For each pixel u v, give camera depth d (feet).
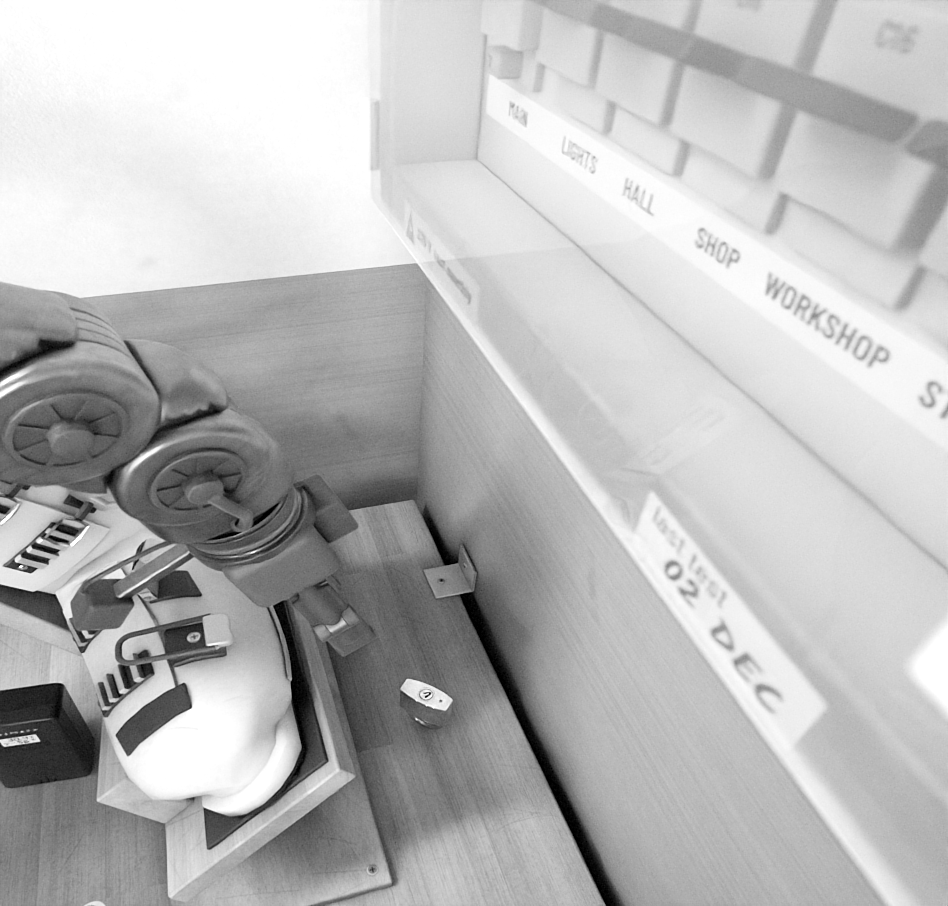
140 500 1.178
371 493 3.149
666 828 1.627
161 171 2.067
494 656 2.600
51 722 1.900
